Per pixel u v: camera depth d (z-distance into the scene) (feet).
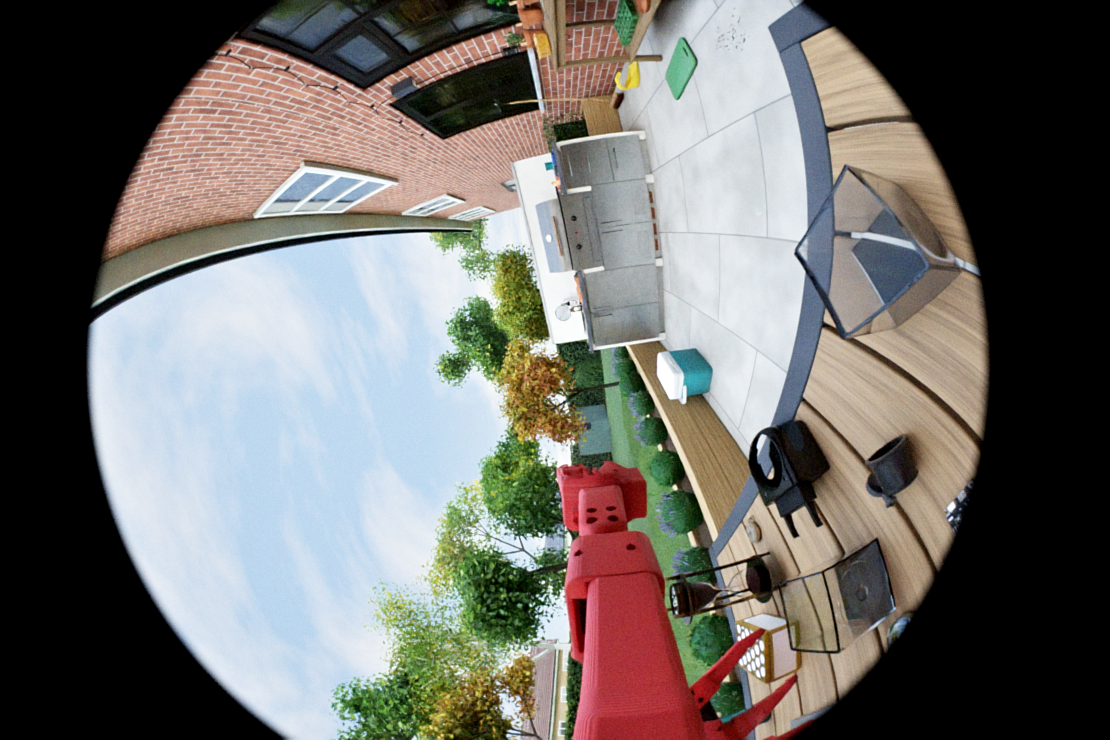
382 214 15.958
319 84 2.713
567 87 6.140
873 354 0.374
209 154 2.125
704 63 2.229
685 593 0.785
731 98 2.222
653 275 7.884
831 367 0.536
